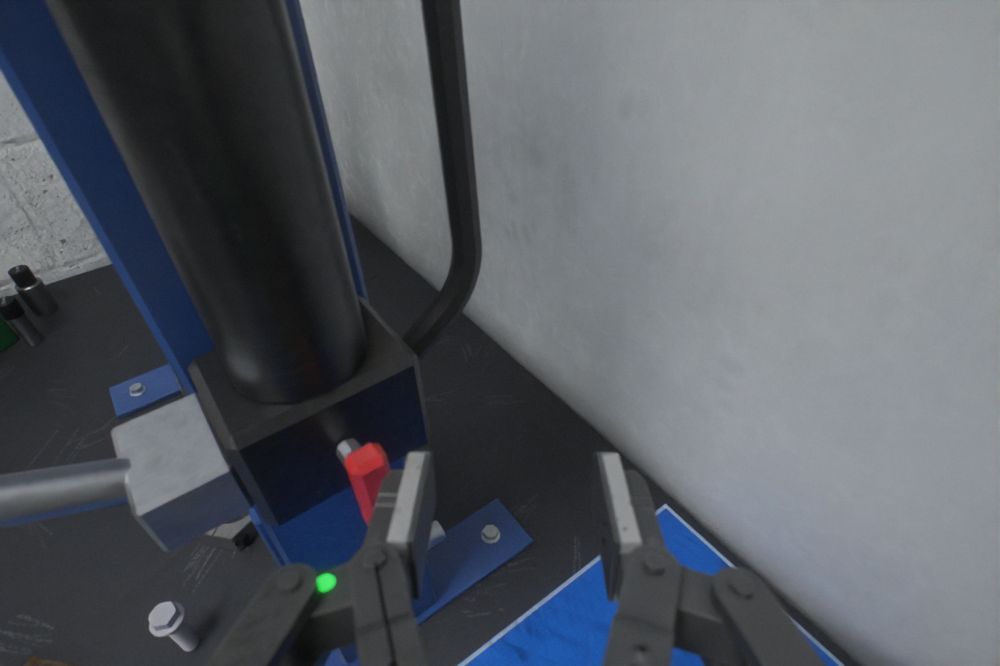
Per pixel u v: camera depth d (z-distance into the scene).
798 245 0.358
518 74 0.511
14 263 0.911
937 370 0.320
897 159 0.293
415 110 0.698
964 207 0.278
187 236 0.165
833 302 0.355
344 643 0.135
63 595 0.526
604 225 0.501
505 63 0.520
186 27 0.131
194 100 0.141
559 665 0.467
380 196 0.915
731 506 0.518
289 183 0.166
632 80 0.411
